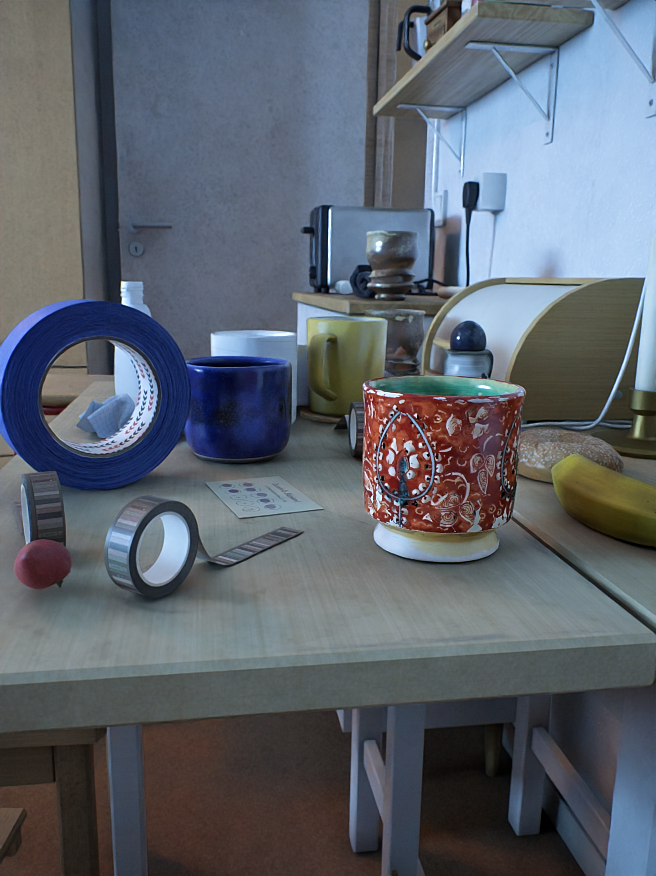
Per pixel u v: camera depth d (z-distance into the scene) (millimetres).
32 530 357
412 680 296
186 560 349
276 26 2512
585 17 1087
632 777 387
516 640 303
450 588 353
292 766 1383
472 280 1605
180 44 2479
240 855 1168
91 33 2434
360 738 1133
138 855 738
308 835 1212
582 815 1020
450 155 1736
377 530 411
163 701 282
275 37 2518
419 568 377
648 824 374
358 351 742
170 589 341
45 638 299
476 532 377
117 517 327
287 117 2577
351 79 2583
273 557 389
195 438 578
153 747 1432
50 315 465
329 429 721
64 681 274
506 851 1186
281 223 2648
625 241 1019
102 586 350
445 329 1030
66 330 472
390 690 295
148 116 2510
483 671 300
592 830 994
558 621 321
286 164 2609
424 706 799
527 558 393
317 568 376
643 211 976
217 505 477
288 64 2542
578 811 1031
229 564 376
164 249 2607
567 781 1062
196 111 2529
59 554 333
